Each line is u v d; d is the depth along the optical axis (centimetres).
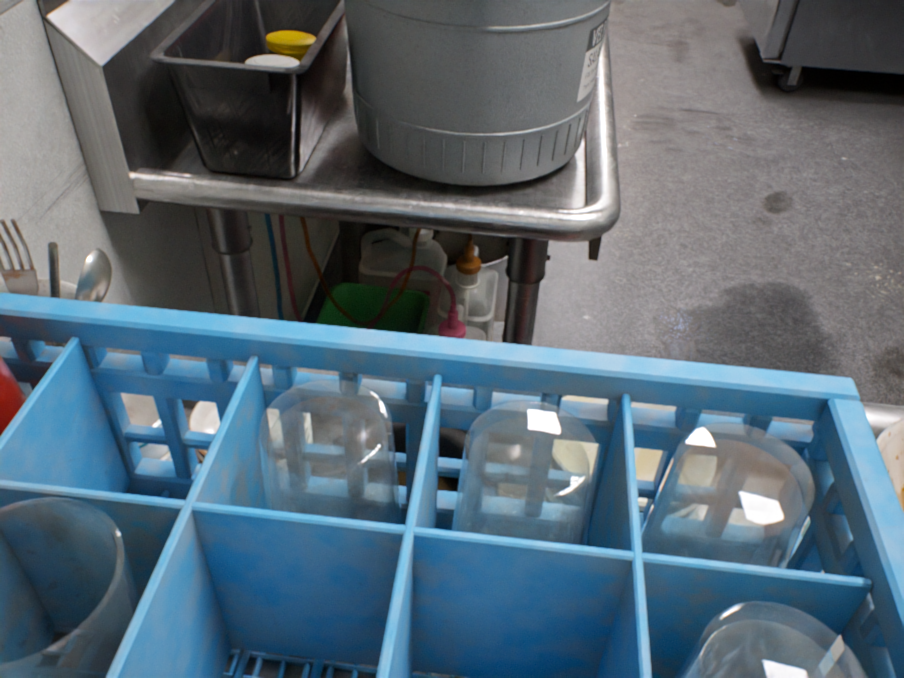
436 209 88.6
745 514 63.2
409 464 45.3
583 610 35.5
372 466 46.0
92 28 83.0
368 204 89.1
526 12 81.7
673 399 39.7
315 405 42.8
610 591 34.3
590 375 39.2
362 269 172.7
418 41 84.5
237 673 40.5
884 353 212.3
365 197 89.2
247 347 40.5
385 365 40.3
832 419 37.7
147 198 91.6
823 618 33.9
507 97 87.8
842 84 343.7
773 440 40.9
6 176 76.2
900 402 198.6
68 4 81.8
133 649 29.3
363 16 87.7
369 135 98.2
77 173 88.3
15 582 37.8
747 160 289.5
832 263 242.7
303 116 93.1
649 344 211.4
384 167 100.9
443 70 85.8
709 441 41.3
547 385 40.0
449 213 88.5
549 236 88.6
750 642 35.7
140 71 89.7
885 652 32.4
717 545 46.8
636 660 29.9
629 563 32.8
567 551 32.8
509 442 67.0
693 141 299.1
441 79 86.5
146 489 49.4
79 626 41.6
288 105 89.5
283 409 43.2
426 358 39.7
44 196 82.6
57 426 40.1
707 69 350.5
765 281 234.5
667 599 34.2
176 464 47.6
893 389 202.0
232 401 38.3
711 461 53.8
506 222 88.2
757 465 65.4
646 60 355.5
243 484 40.5
